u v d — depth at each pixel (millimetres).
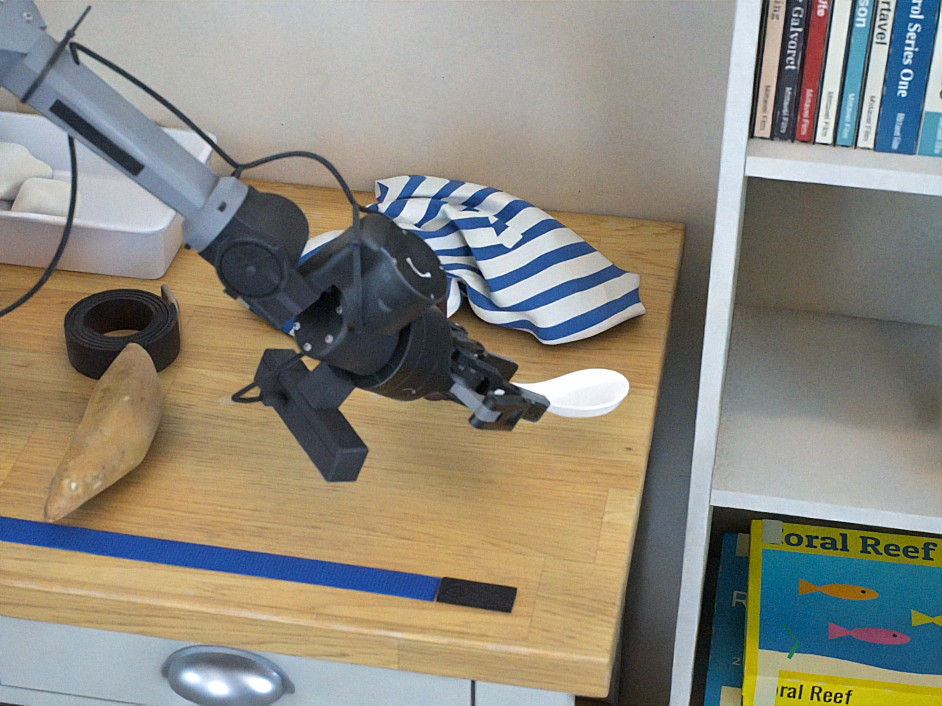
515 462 1538
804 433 1703
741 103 1420
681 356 1925
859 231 1798
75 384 1616
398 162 1856
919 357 1798
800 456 1677
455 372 1414
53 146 1873
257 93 1840
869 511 1622
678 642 1734
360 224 1326
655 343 1672
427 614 1397
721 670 1839
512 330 1686
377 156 1856
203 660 1466
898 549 1914
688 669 1750
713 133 1778
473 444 1556
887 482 1650
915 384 1764
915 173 1437
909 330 1833
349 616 1394
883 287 1828
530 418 1489
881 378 1770
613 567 1439
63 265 1749
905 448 1688
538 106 1795
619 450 1552
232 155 1885
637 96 1771
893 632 1819
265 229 1318
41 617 1435
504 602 1403
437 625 1387
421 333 1383
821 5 1403
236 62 1825
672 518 2045
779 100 1451
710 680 1828
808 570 1887
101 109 1285
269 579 1425
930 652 1798
